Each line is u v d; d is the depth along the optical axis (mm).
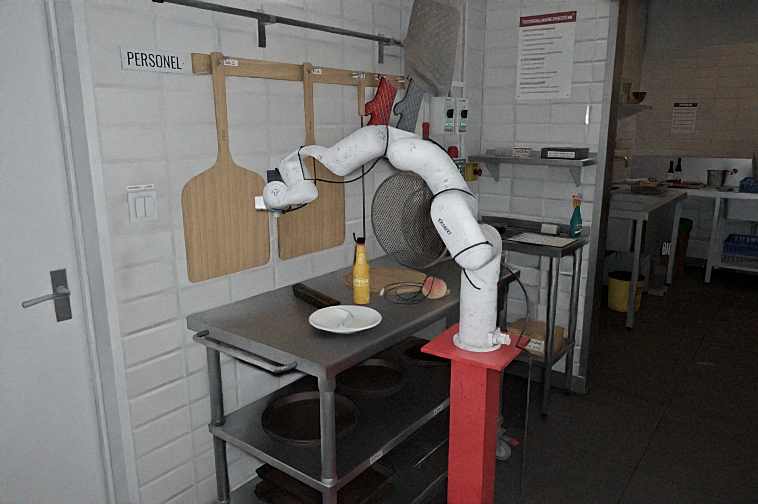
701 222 5733
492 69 3087
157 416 1748
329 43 2126
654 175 5882
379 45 2358
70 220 1562
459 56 2892
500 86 3076
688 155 5695
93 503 1732
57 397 1600
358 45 2259
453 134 2951
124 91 1525
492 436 1512
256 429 1822
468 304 1406
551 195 3013
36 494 1591
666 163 5793
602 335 3962
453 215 1298
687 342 3836
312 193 1582
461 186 1374
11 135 1419
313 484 1573
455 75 2886
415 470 2100
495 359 1362
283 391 2079
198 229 1725
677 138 5727
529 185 3078
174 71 1631
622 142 5606
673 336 3944
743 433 2715
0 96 1388
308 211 2101
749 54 5240
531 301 3196
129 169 1567
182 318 1772
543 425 2787
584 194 2906
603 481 2353
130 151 1562
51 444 1605
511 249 2742
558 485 2327
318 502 1829
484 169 3225
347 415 1882
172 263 1716
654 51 5712
